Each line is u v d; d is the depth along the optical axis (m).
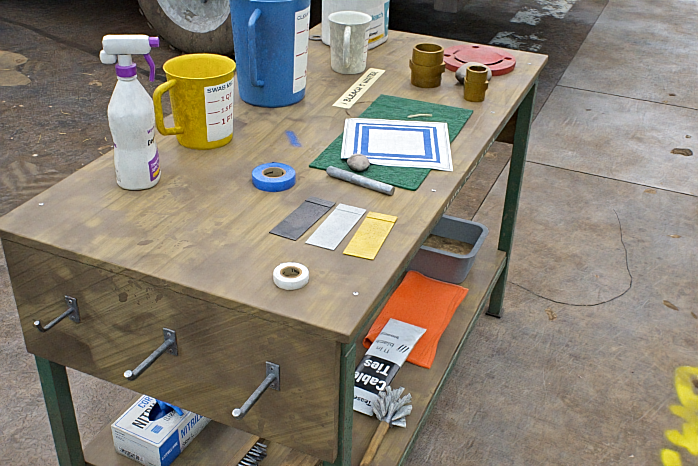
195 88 1.477
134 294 1.229
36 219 1.314
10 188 3.078
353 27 1.860
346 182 1.455
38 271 1.301
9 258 1.316
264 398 1.219
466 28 4.978
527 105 2.116
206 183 1.437
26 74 4.099
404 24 5.012
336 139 1.601
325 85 1.860
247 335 1.169
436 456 1.984
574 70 4.387
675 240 2.893
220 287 1.167
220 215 1.342
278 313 1.120
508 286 2.617
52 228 1.292
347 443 1.244
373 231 1.309
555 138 3.617
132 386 1.343
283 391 1.194
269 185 1.410
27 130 3.527
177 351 1.250
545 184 3.234
